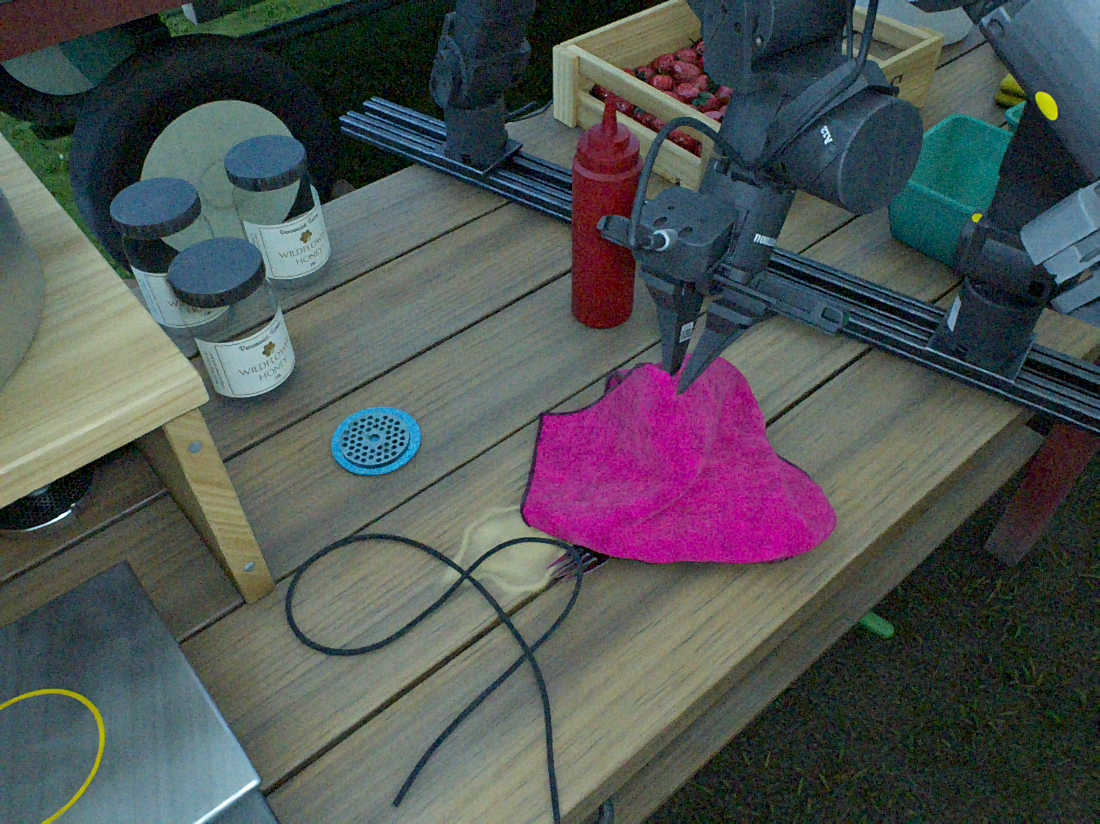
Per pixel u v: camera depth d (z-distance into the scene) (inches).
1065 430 55.90
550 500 25.89
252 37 97.06
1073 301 9.67
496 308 32.53
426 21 126.83
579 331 31.60
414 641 23.55
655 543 24.58
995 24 10.57
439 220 36.09
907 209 32.95
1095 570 64.65
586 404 29.15
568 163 38.72
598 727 21.93
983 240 25.04
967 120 34.81
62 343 19.07
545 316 32.17
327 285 33.47
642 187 18.00
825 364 30.18
